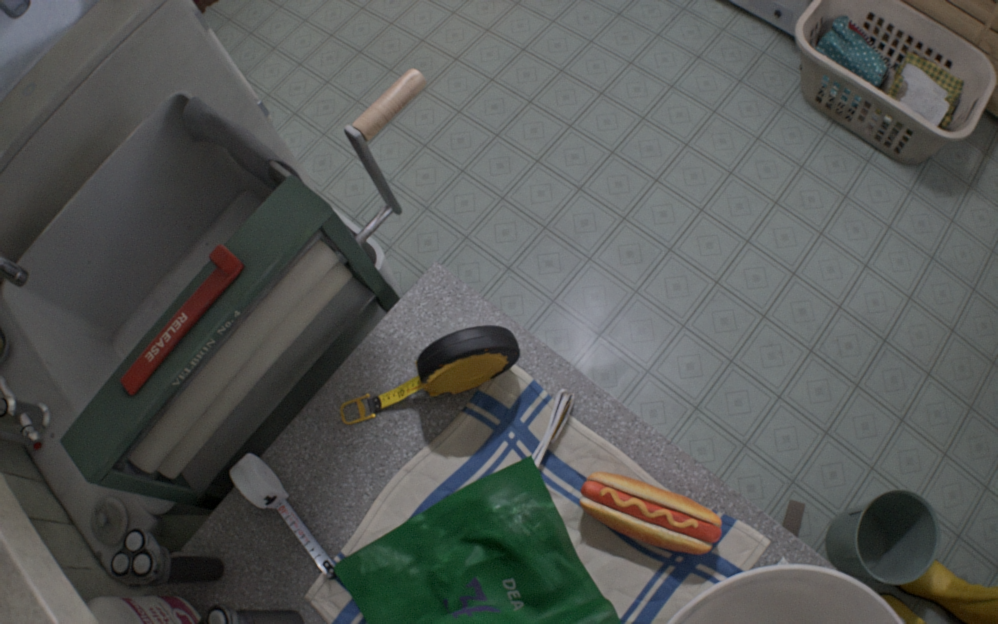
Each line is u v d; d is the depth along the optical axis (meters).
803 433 1.584
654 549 0.707
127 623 0.601
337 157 2.044
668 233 1.811
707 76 1.967
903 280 1.672
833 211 1.766
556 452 0.758
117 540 0.836
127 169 1.118
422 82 0.727
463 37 2.141
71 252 1.114
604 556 0.712
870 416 1.570
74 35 1.141
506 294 1.816
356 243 0.783
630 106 1.964
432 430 0.787
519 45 2.098
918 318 1.631
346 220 0.956
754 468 1.575
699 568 0.693
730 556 0.692
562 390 0.761
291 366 0.851
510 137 1.981
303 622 0.726
